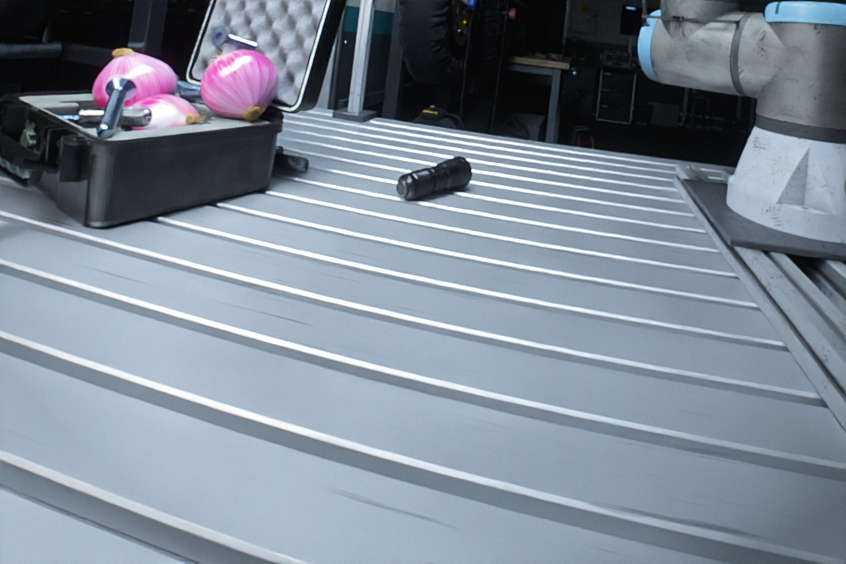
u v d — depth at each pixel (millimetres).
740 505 184
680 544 172
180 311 267
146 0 857
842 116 418
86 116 383
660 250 434
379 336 270
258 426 202
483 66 2232
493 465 193
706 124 6704
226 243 354
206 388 214
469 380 242
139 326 249
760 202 426
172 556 144
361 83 866
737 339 305
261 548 150
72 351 223
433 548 157
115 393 203
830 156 412
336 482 177
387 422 209
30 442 174
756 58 464
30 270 284
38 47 840
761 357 284
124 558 141
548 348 278
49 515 149
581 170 689
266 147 464
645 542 174
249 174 450
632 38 6975
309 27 535
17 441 173
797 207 409
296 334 262
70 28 3661
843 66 420
